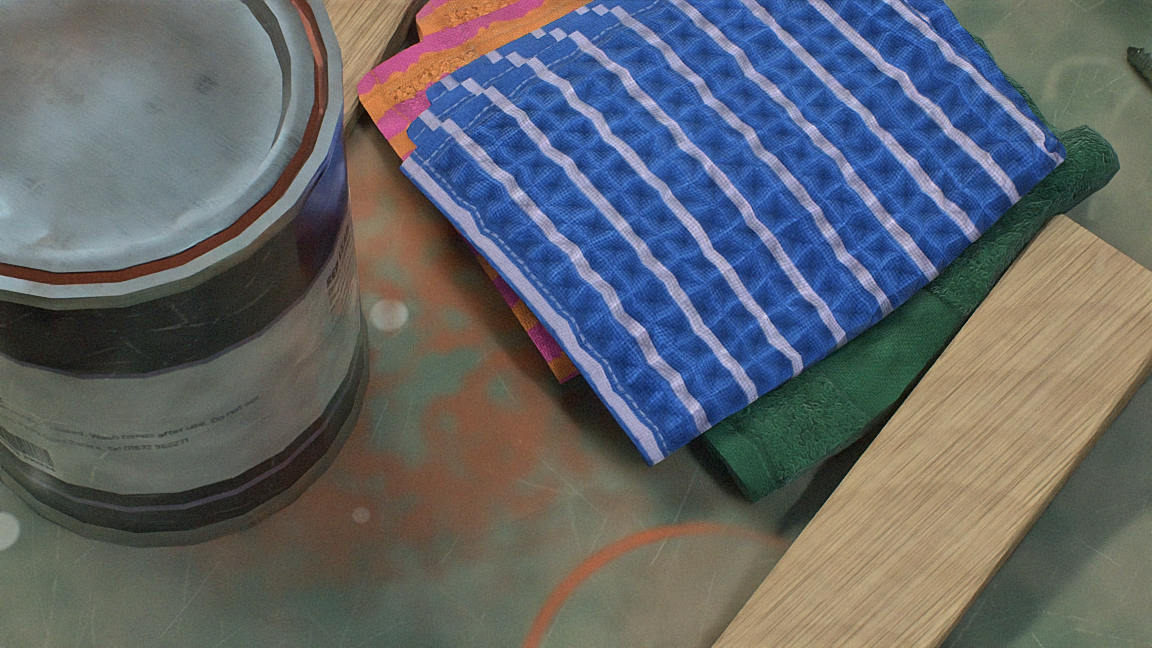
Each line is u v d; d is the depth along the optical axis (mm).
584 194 561
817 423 554
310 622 540
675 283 552
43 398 483
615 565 552
